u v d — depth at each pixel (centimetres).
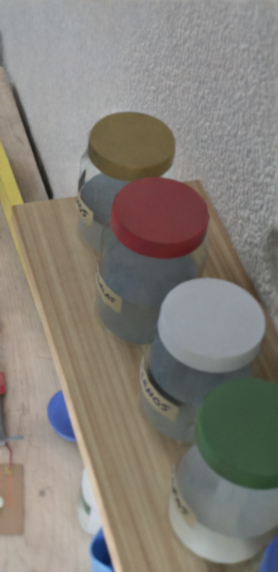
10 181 137.6
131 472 62.3
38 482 109.2
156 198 63.9
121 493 61.2
